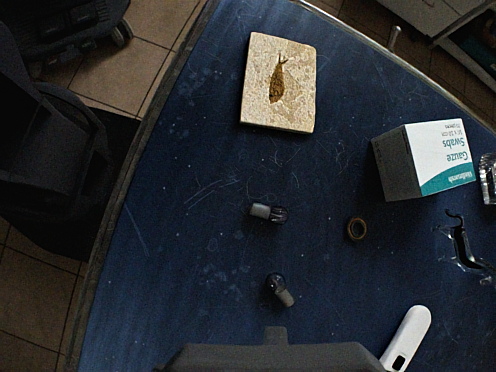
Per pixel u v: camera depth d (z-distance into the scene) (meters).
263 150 0.355
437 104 0.469
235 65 0.348
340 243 0.384
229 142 0.341
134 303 0.291
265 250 0.348
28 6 0.675
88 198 0.490
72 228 0.740
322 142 0.384
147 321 0.295
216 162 0.334
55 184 0.339
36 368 0.780
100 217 0.773
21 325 0.777
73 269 0.867
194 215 0.322
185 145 0.322
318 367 0.124
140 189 0.302
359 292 0.390
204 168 0.329
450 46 1.438
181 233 0.315
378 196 0.410
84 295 0.310
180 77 0.323
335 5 1.315
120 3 0.818
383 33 1.410
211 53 0.337
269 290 0.347
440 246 0.449
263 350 0.138
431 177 0.352
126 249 0.292
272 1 0.371
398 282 0.415
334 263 0.380
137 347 0.288
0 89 0.230
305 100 0.368
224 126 0.339
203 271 0.321
